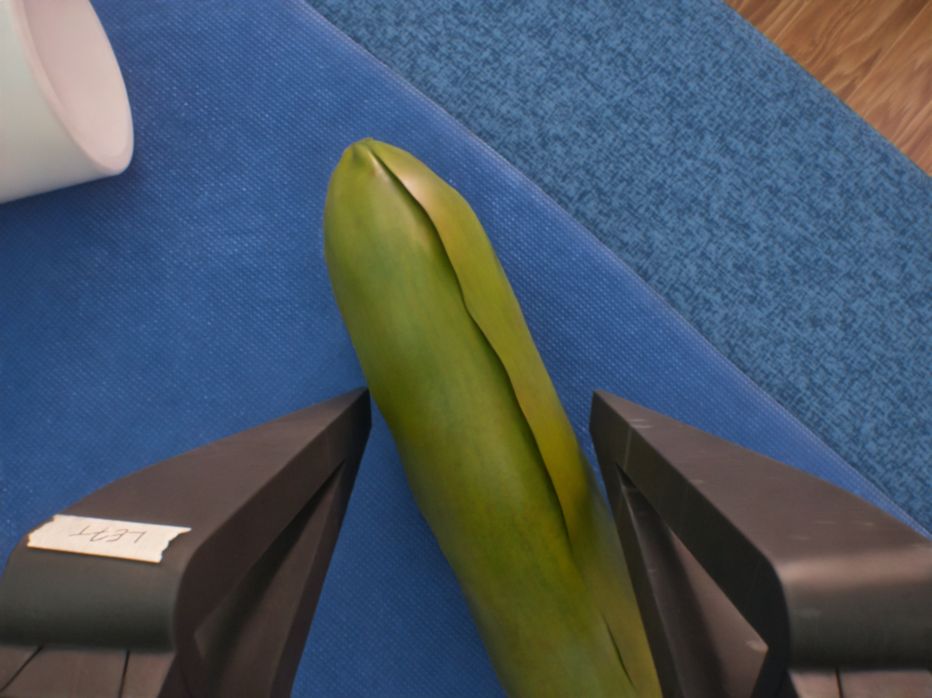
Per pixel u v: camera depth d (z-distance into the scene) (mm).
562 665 123
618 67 167
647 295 161
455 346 126
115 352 158
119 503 83
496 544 123
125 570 71
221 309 160
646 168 166
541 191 162
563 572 123
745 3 1068
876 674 67
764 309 164
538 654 123
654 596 108
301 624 110
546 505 124
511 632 125
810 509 83
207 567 76
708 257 164
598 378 160
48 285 159
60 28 138
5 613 70
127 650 71
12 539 155
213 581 78
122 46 163
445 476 127
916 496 161
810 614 68
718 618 105
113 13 164
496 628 128
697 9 169
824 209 166
